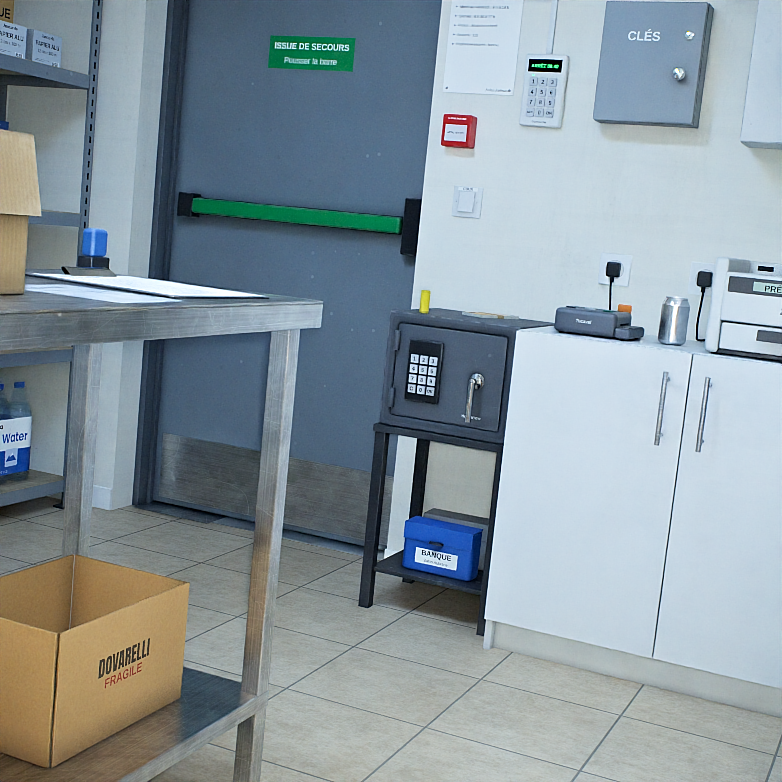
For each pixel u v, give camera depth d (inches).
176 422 158.98
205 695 79.81
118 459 155.66
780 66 112.08
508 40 128.71
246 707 79.19
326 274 148.01
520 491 113.79
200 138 153.92
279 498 79.32
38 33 141.10
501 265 131.21
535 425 112.65
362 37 143.47
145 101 150.02
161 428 160.05
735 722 105.19
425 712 100.54
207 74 152.72
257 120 150.27
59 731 67.73
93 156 152.49
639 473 108.93
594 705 105.82
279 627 117.75
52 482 151.46
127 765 68.82
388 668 109.72
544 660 115.95
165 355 158.84
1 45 136.17
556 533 112.65
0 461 146.33
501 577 115.29
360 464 148.19
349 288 146.87
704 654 107.82
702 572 107.30
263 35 148.96
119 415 154.49
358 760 90.29
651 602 109.43
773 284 104.41
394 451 146.12
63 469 155.13
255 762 81.67
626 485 109.52
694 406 106.41
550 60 125.93
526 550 114.02
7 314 51.84
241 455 155.16
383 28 142.26
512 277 130.80
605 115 121.96
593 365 109.89
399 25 141.39
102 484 156.09
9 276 59.12
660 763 95.15
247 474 155.01
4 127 146.48
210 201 151.22
